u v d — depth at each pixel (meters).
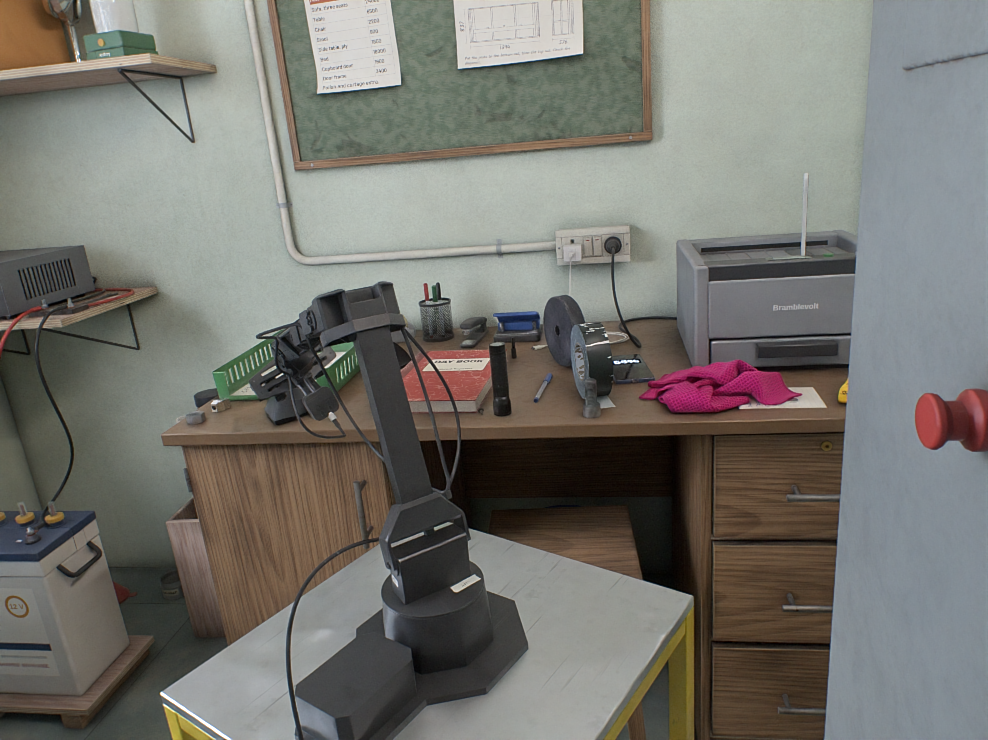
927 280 0.292
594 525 1.489
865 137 0.355
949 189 0.270
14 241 2.031
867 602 0.377
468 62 1.694
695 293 1.357
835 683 0.440
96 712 1.717
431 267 1.883
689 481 1.467
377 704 0.734
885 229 0.334
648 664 0.816
